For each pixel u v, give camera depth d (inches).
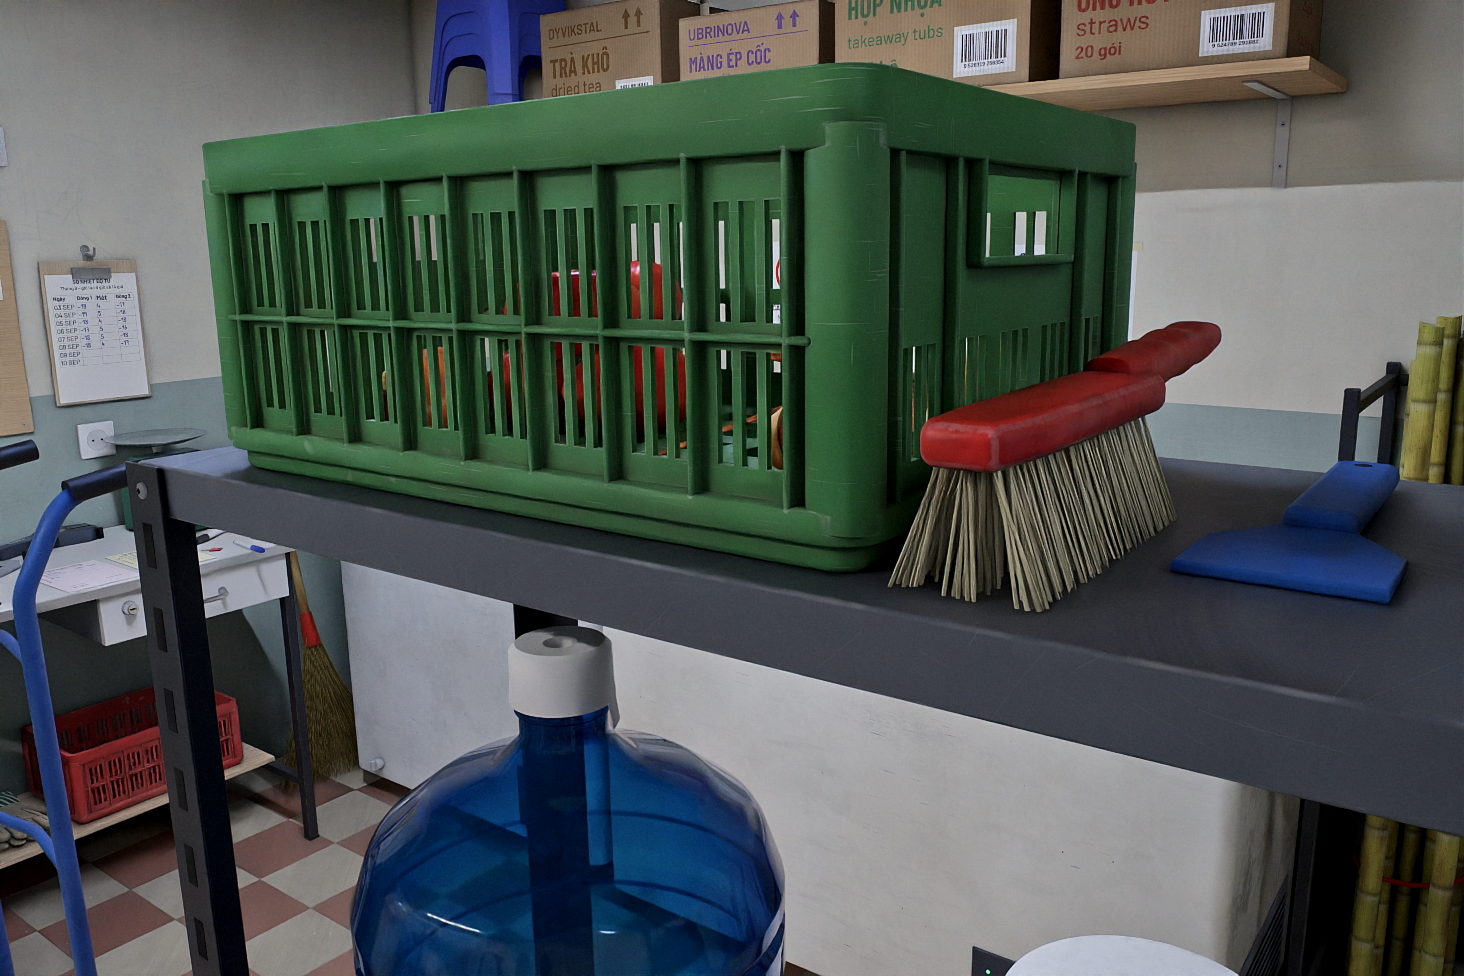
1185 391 86.86
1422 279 76.27
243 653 123.15
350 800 117.91
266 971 89.80
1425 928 70.49
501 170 17.83
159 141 109.89
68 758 97.92
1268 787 11.83
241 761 111.78
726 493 16.60
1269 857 74.73
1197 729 12.17
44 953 92.24
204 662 27.37
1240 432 84.99
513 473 18.86
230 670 122.12
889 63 83.00
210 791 27.85
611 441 17.55
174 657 25.58
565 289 17.81
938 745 75.19
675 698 88.76
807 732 81.56
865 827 79.95
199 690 27.34
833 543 15.36
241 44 115.38
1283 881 80.64
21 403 102.15
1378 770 11.16
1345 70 76.80
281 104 119.64
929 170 16.05
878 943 81.05
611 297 17.27
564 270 17.75
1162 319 86.95
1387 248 77.18
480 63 117.88
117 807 101.42
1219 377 85.21
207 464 24.82
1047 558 14.68
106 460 109.24
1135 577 15.44
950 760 74.84
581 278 17.57
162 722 26.53
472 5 108.40
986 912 75.21
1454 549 16.53
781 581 15.53
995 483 14.03
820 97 14.25
